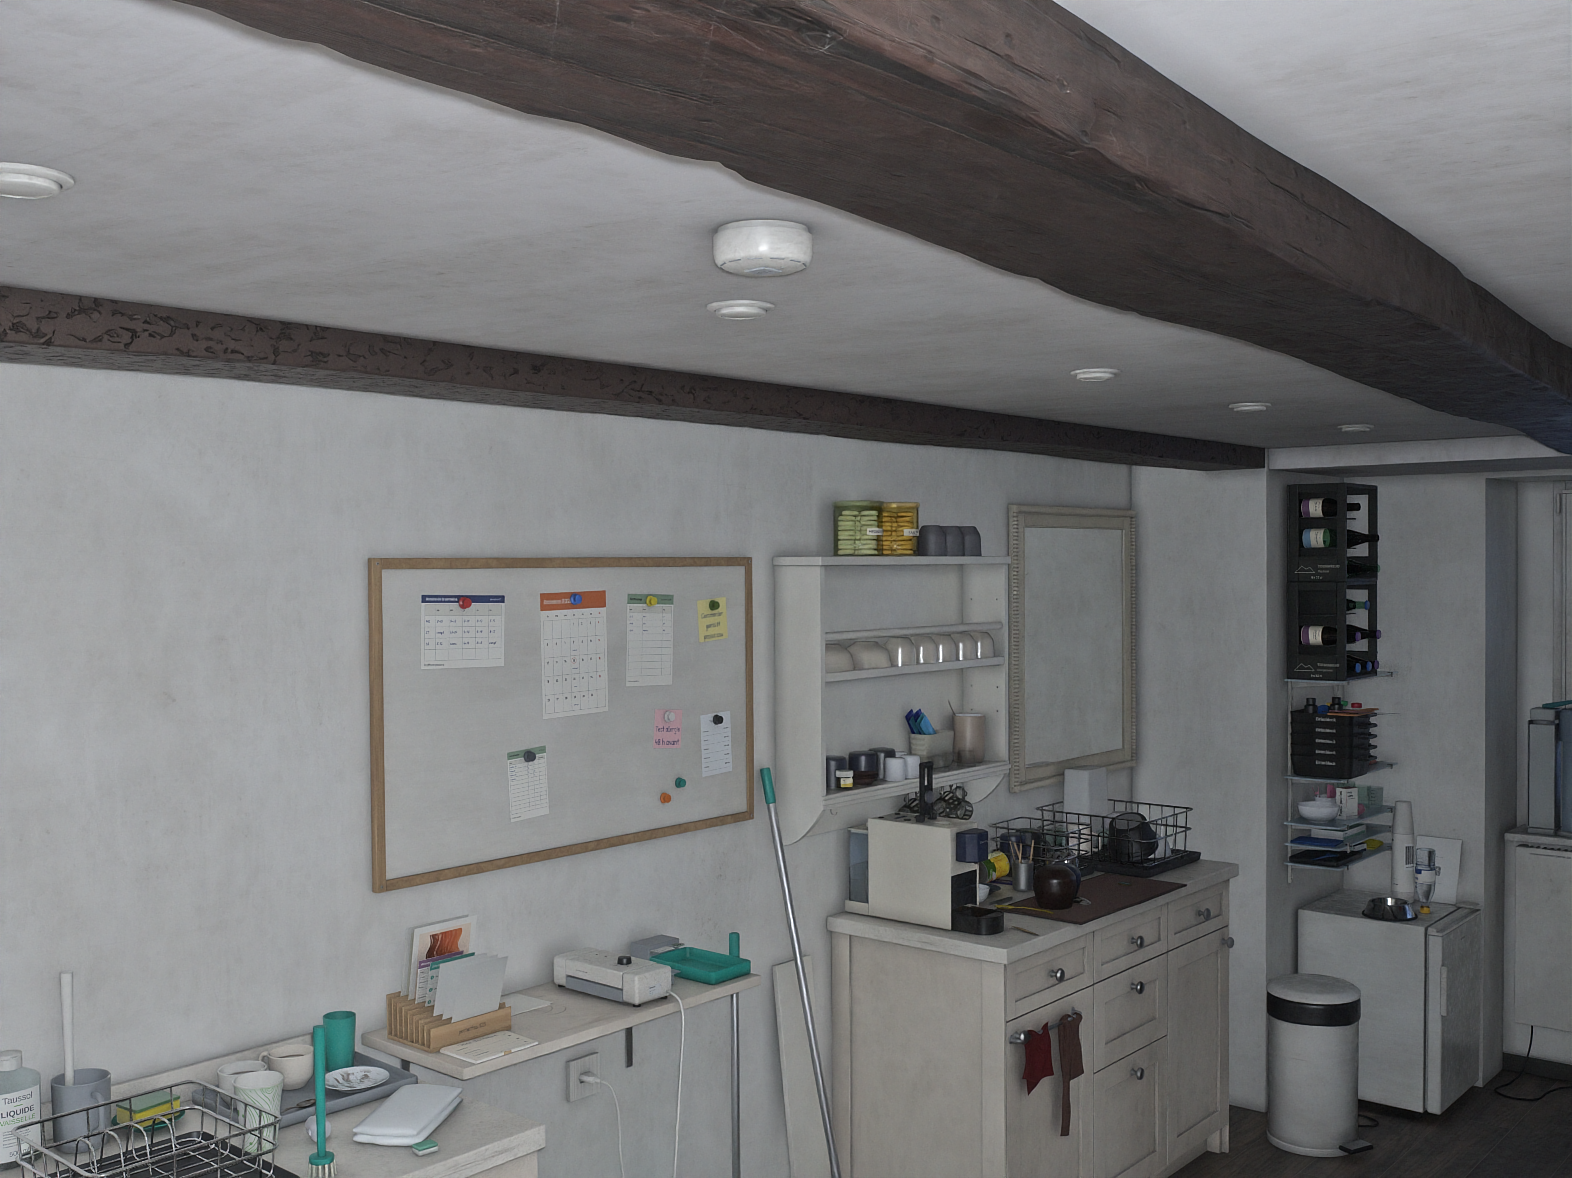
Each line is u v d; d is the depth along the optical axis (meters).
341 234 1.667
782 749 3.840
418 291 2.021
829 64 0.850
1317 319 1.727
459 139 1.299
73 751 2.503
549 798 3.273
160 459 2.616
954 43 0.878
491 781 3.154
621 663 3.433
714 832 3.687
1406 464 4.742
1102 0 0.985
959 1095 3.785
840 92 0.897
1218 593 5.083
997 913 3.857
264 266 1.840
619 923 3.449
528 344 2.518
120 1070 2.565
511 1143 2.474
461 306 2.141
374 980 2.952
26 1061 2.445
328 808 2.873
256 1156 2.206
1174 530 5.183
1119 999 4.143
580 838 3.342
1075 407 3.616
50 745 2.474
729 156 1.045
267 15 0.757
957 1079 3.788
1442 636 5.284
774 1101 3.862
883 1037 3.936
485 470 3.152
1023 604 4.720
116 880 2.560
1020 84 0.944
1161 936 4.314
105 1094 2.428
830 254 1.801
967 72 0.890
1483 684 5.198
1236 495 5.035
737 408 3.016
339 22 0.769
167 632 2.627
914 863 3.904
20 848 2.438
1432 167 1.409
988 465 4.598
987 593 4.428
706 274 1.920
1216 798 5.100
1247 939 5.037
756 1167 3.811
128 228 1.624
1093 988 4.021
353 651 2.913
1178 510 5.172
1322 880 5.368
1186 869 4.582
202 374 2.347
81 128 1.250
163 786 2.623
